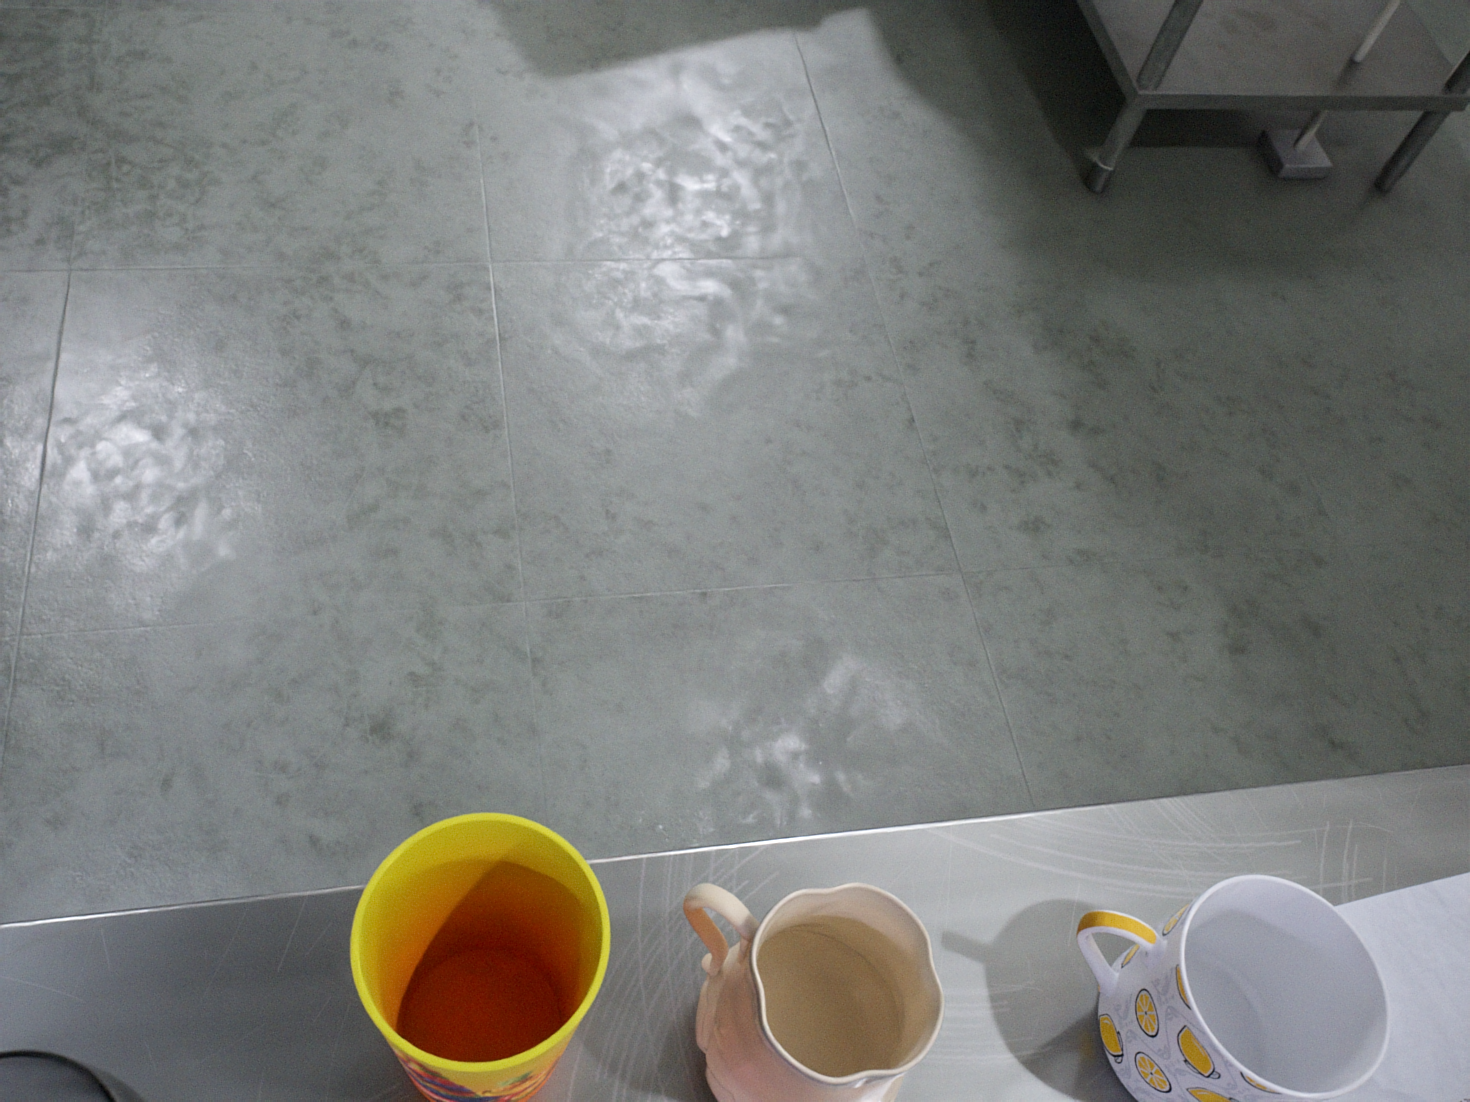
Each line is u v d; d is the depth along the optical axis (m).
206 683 1.542
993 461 1.901
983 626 1.739
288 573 1.638
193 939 0.515
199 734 1.506
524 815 1.507
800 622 1.703
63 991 0.498
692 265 2.037
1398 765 1.709
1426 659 1.811
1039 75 2.439
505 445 1.795
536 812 1.511
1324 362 2.114
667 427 1.852
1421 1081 0.551
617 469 1.799
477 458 1.776
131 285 1.859
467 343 1.886
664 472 1.807
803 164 2.206
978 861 0.579
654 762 1.566
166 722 1.509
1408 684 1.783
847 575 1.754
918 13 2.495
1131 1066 0.519
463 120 2.149
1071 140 2.344
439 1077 0.410
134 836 1.432
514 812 1.507
